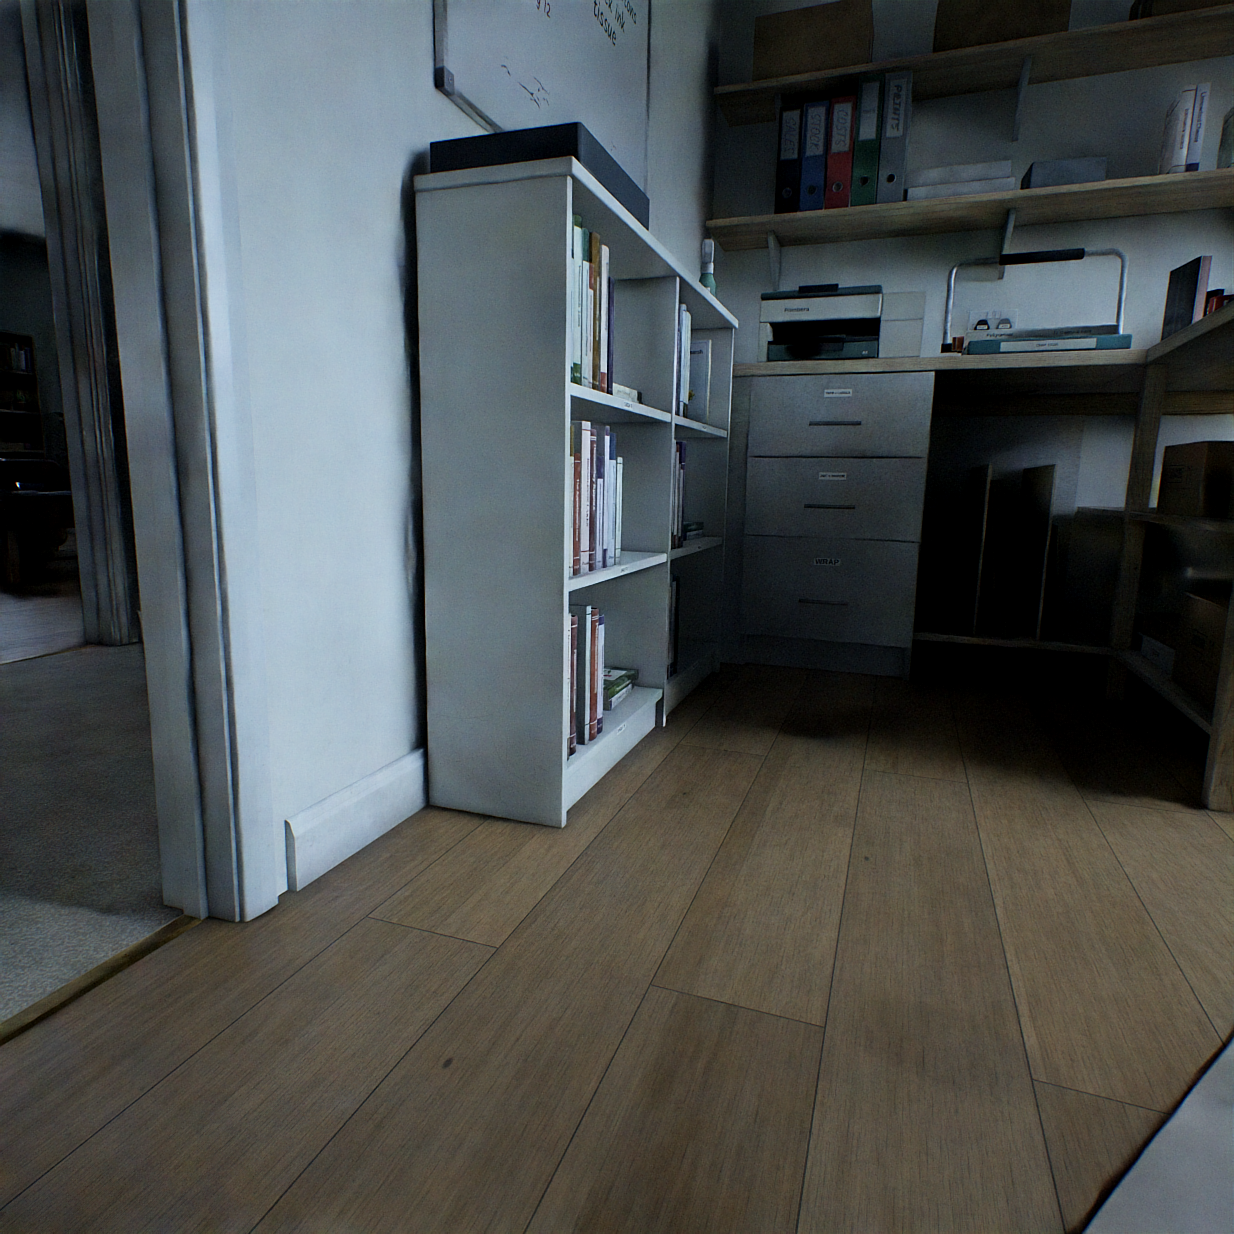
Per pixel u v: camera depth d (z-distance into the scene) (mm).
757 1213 617
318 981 885
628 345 1710
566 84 1679
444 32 1246
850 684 2240
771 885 1112
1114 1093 748
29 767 1505
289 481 1025
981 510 2273
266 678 994
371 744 1228
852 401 2223
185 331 886
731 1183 642
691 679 2122
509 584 1246
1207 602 1596
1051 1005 871
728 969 919
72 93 2306
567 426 1182
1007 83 2551
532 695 1261
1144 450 2024
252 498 951
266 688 995
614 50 1912
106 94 874
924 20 2634
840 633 2328
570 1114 707
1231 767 1391
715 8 2768
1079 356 2026
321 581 1095
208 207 869
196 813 980
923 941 985
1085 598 2719
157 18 837
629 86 2022
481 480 1236
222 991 866
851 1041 806
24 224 6195
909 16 2646
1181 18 2209
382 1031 807
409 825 1280
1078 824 1338
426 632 1312
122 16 837
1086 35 2285
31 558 4012
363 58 1102
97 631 2547
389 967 911
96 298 2404
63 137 2307
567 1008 846
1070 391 2568
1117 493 2643
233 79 903
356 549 1160
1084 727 1882
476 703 1299
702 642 2335
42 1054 772
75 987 866
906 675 2301
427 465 1264
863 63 2500
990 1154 676
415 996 862
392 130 1171
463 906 1042
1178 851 1248
